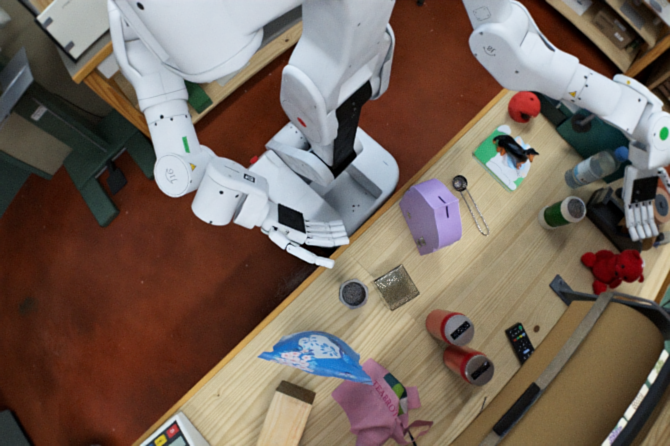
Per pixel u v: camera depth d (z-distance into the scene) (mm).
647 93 461
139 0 229
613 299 618
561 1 1919
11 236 1697
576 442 457
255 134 1827
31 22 951
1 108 784
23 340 1573
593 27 1884
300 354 575
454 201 603
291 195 1371
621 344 506
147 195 1755
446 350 750
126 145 1749
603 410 466
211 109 1857
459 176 827
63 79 1389
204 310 1644
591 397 483
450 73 1920
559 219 744
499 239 817
